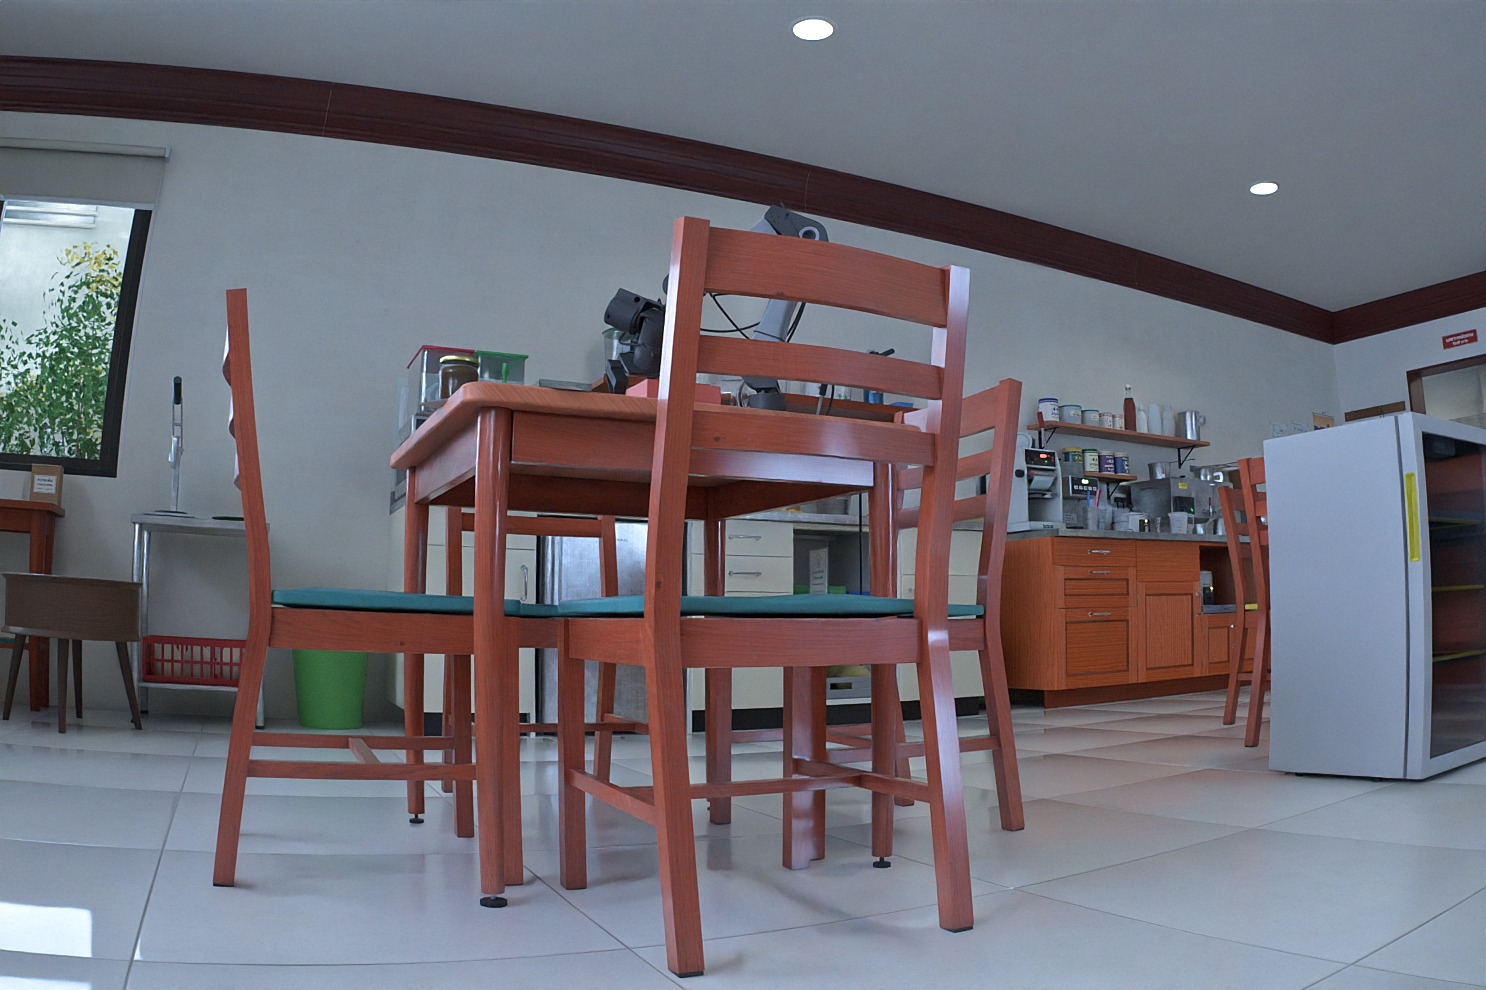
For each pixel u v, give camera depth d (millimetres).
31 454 3385
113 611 2800
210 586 3616
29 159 3391
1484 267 5787
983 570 1969
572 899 1427
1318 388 6922
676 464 1225
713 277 1236
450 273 4215
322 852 1593
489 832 1370
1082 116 4373
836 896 1470
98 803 1727
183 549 3585
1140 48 3741
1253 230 5583
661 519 1220
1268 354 6664
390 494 3982
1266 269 6229
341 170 4042
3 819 1444
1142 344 6040
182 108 3725
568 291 4446
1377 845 1471
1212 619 5214
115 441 3521
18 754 2119
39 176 3410
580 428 1520
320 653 3450
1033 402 5558
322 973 1002
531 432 1485
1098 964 1081
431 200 4211
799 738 1680
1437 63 3488
